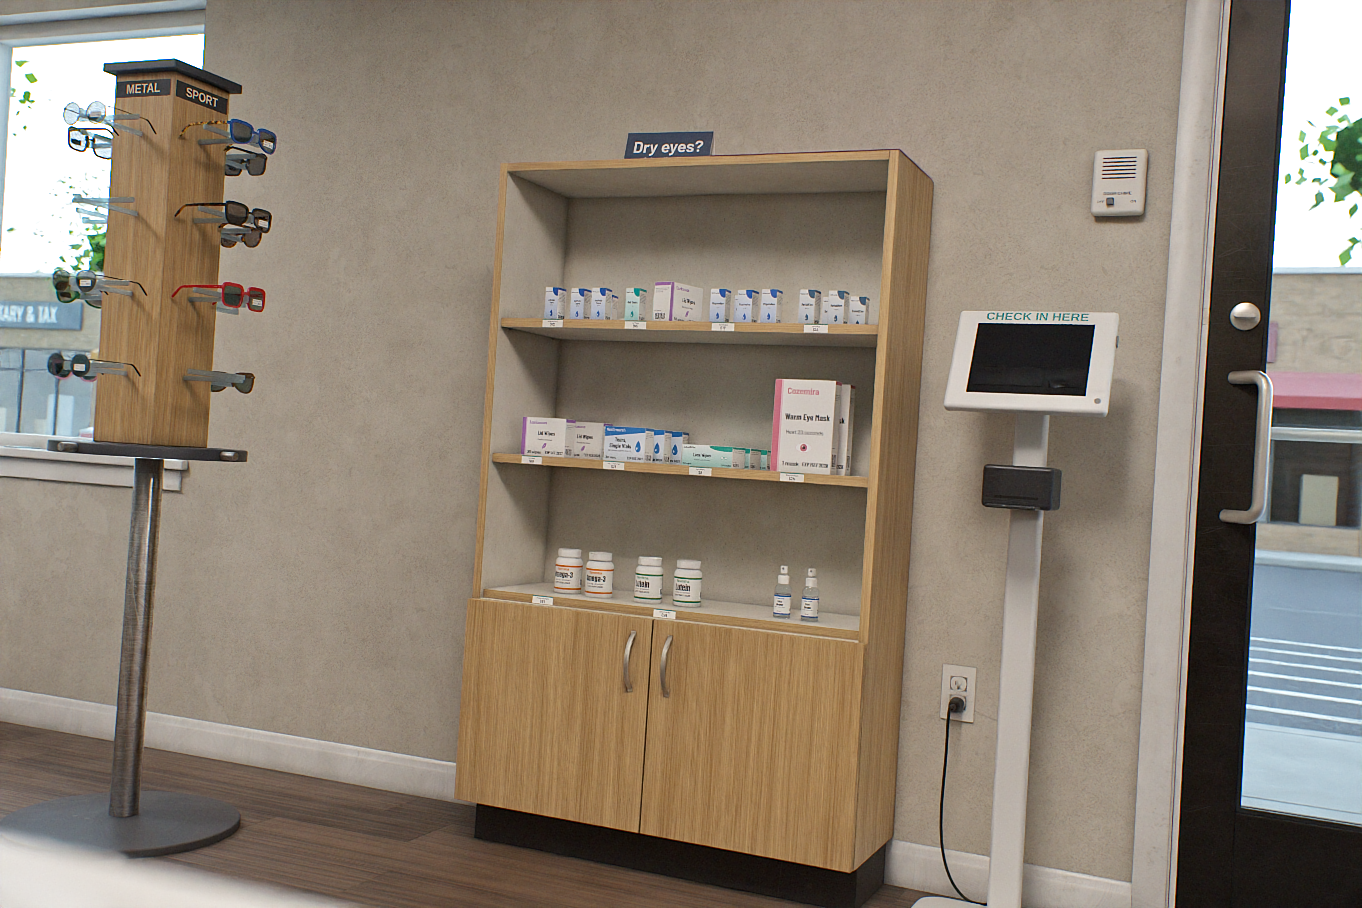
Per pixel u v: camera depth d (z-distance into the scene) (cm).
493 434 298.4
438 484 337.5
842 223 296.6
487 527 298.3
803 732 264.3
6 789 320.3
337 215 352.5
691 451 283.6
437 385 338.6
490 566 300.4
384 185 347.0
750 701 268.8
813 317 277.1
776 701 266.7
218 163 298.9
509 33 333.6
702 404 308.3
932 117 290.8
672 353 311.7
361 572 345.8
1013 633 261.7
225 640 362.4
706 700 272.6
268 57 363.2
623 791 279.2
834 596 294.4
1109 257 275.4
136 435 287.1
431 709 336.1
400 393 342.9
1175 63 271.7
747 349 304.4
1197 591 266.8
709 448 281.7
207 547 365.9
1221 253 267.1
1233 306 265.9
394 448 343.1
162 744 368.1
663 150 295.5
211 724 362.5
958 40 289.2
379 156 347.9
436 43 342.1
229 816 301.0
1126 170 271.6
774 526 300.4
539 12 330.5
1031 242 281.6
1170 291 269.4
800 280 300.0
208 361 299.3
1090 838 273.1
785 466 276.1
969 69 288.0
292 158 358.9
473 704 294.2
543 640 287.9
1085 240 277.3
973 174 286.9
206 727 362.8
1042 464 260.8
